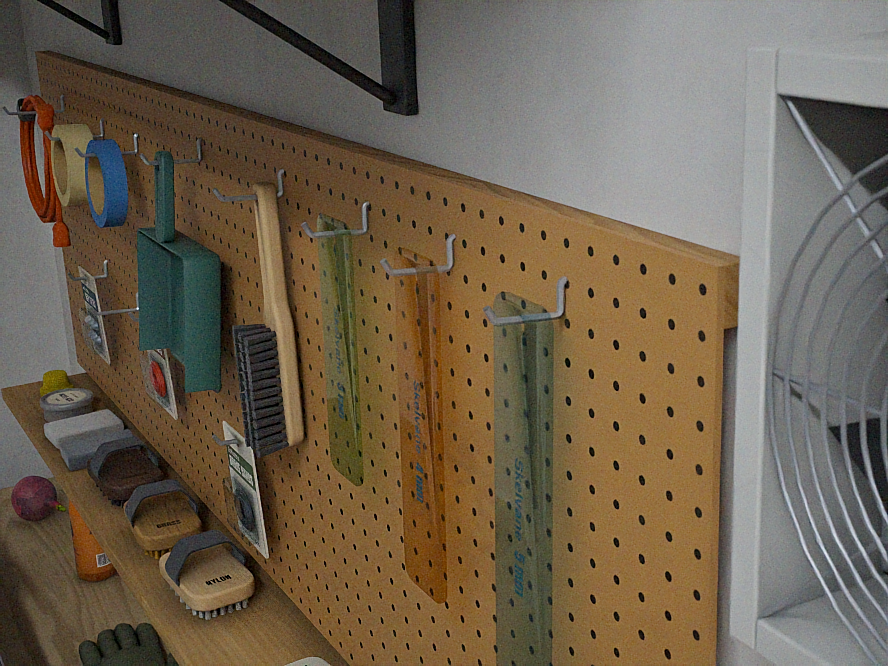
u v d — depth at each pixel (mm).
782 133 524
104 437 1848
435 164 966
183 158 1443
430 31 936
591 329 776
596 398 785
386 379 1058
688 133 701
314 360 1196
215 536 1431
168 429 1722
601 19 752
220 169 1336
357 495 1162
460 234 900
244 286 1336
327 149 1080
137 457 1741
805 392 535
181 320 1459
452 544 1003
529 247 822
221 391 1476
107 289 1889
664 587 757
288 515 1344
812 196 541
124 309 1721
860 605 595
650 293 717
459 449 963
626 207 763
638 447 754
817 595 604
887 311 579
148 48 1568
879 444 542
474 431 936
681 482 723
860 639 534
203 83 1410
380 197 1005
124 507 1597
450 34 911
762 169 530
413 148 994
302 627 1370
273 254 1182
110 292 1875
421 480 944
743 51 652
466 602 1000
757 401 559
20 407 2043
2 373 2319
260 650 1330
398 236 989
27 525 2110
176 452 1706
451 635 1036
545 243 804
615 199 772
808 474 581
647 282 717
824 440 530
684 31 689
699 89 687
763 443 563
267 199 1166
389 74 980
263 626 1375
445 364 958
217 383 1359
